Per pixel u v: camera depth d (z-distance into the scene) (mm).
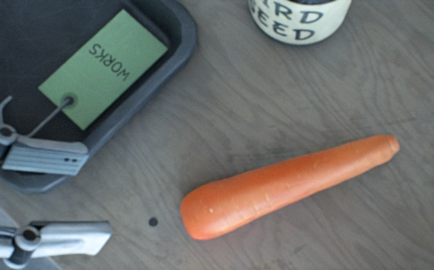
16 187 576
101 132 589
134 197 614
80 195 614
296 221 610
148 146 628
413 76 652
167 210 611
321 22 609
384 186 621
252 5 641
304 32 623
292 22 608
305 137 633
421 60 657
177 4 626
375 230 609
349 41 662
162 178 619
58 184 582
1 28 658
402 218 612
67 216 608
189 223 573
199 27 664
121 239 603
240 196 567
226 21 666
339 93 646
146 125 634
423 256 603
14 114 633
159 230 606
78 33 657
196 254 600
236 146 629
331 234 607
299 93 645
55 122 631
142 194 615
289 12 593
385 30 666
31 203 611
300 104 642
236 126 635
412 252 604
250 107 641
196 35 620
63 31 658
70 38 656
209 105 641
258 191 566
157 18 649
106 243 602
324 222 610
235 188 570
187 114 638
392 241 606
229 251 601
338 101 644
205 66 652
